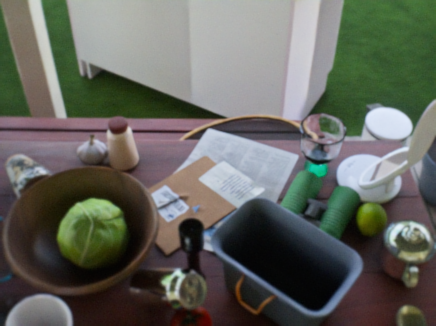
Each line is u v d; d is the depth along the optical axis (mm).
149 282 760
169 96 2390
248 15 1798
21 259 780
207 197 996
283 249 838
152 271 779
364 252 919
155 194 995
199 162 1067
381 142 1149
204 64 2035
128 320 790
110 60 2304
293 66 1894
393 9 3155
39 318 689
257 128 1577
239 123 1592
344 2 3185
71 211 832
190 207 973
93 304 807
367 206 938
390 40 2871
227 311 816
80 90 2389
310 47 2010
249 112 2067
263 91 1967
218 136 1138
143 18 2052
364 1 3212
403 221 883
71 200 909
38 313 683
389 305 835
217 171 1050
